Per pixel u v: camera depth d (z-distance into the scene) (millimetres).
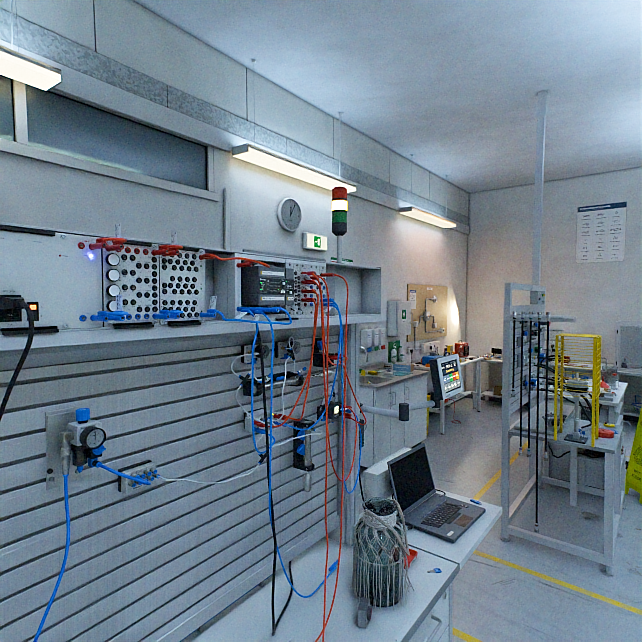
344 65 3578
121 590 1034
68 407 927
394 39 3231
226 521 1276
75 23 2580
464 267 7763
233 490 1294
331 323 1435
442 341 7067
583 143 5386
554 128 4908
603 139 5265
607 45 3352
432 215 6094
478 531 1816
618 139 5273
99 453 917
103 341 848
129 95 2815
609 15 3010
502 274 7495
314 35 3183
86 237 821
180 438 1159
